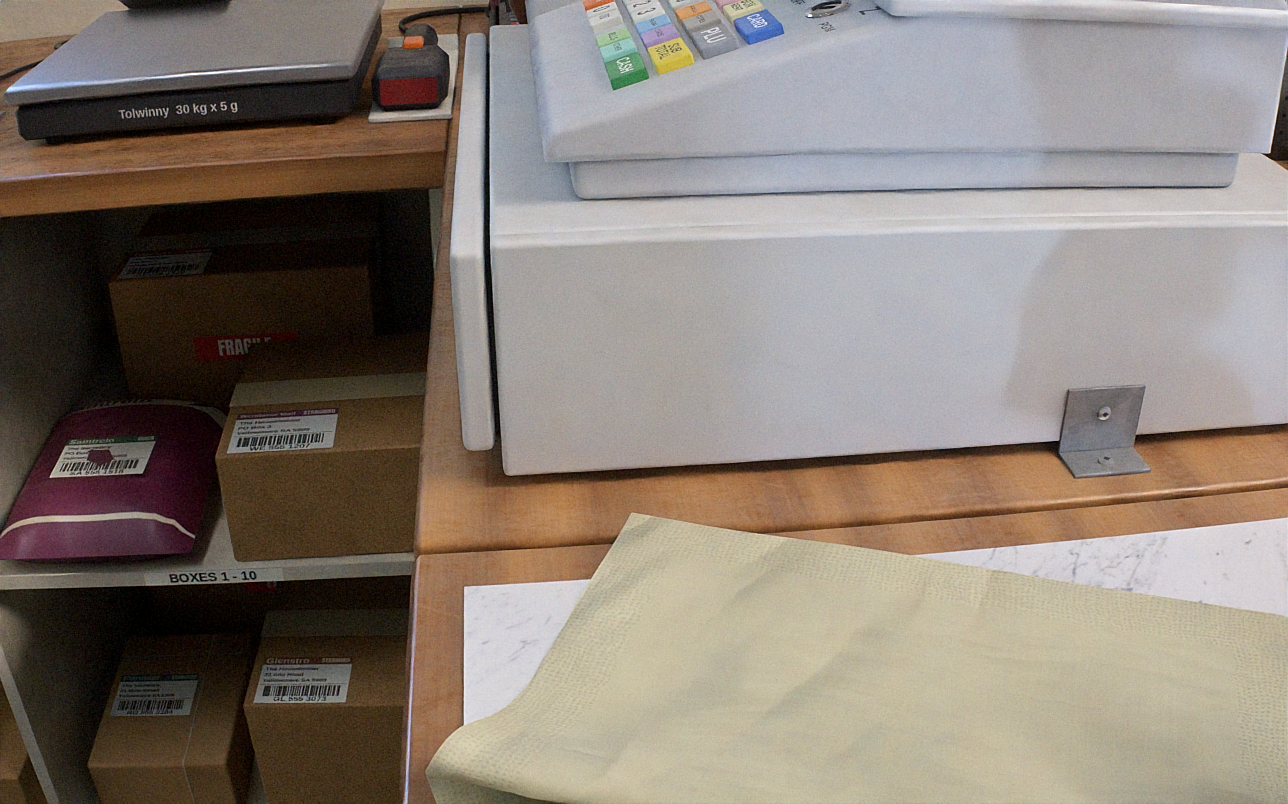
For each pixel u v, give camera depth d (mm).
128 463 1214
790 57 513
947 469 570
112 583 1179
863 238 518
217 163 972
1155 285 544
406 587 1474
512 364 527
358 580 1484
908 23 511
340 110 1037
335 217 1507
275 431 1176
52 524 1153
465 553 514
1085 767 396
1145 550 509
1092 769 394
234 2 1263
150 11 1245
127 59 1053
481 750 377
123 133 1050
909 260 525
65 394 1440
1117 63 527
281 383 1261
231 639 1534
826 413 556
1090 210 541
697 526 530
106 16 1237
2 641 1192
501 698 436
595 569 505
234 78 1008
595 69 578
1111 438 578
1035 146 543
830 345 540
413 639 467
